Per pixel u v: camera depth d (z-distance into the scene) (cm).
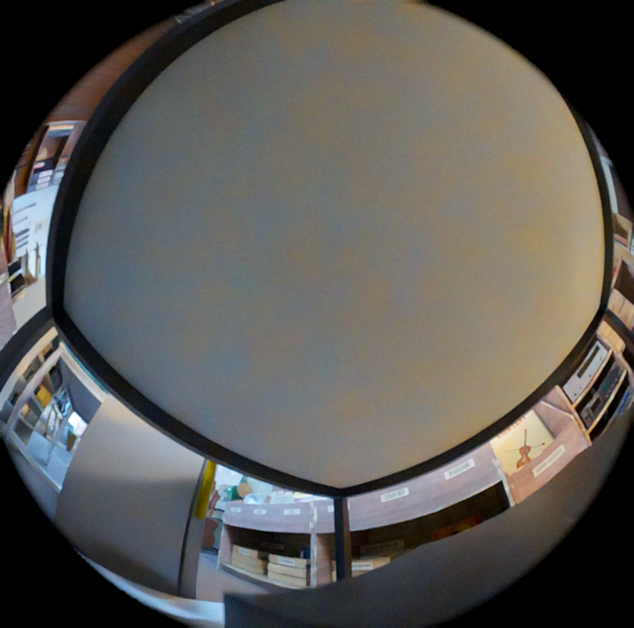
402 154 15.9
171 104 11.0
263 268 22.5
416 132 14.3
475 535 7.3
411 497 66.3
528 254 19.9
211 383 32.3
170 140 13.9
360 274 22.9
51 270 15.2
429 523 76.3
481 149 13.8
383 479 59.9
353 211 19.4
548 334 28.2
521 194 15.6
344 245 21.2
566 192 12.0
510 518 5.8
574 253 17.6
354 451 45.6
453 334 27.2
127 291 23.3
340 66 10.3
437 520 74.7
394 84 11.1
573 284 21.2
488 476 48.7
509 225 18.3
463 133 13.2
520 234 18.6
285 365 29.7
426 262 21.9
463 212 18.5
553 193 13.4
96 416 34.6
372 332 26.8
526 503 6.5
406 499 66.9
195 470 43.6
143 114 10.5
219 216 19.3
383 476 60.6
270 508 104.9
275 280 23.2
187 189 17.4
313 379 31.2
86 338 28.5
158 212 18.3
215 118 13.4
